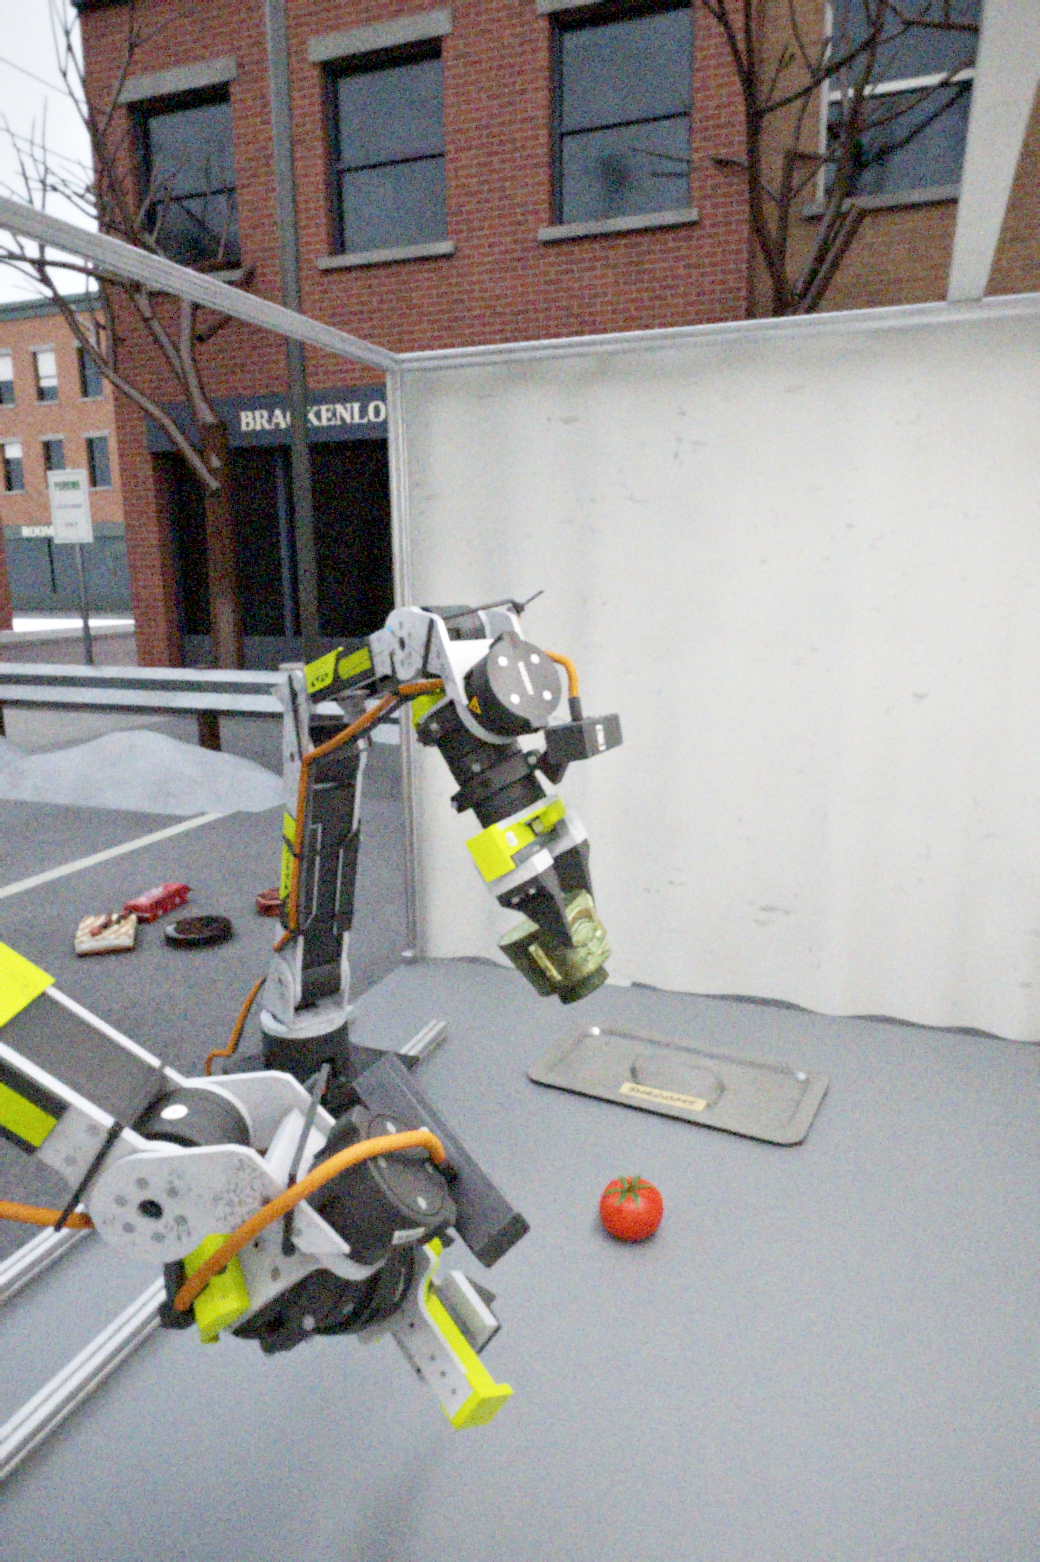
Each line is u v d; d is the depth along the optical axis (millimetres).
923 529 1183
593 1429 690
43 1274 848
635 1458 667
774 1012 1333
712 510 1258
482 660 687
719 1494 641
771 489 1232
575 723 671
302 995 1039
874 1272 841
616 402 1274
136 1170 440
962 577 1174
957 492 1161
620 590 1326
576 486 1318
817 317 1140
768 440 1221
